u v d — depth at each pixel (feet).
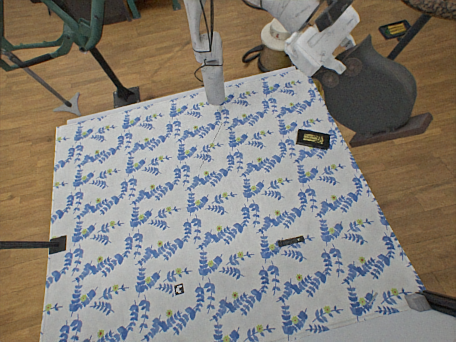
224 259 2.548
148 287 2.481
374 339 1.901
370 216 2.633
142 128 3.293
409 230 4.781
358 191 2.754
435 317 2.038
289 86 3.430
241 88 3.468
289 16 1.470
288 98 3.345
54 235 2.765
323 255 2.502
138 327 2.343
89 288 2.513
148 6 8.196
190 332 2.299
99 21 3.603
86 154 3.181
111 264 2.596
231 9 7.869
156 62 7.101
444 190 5.061
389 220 4.879
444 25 6.925
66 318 2.418
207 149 3.097
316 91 3.366
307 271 2.451
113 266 2.587
